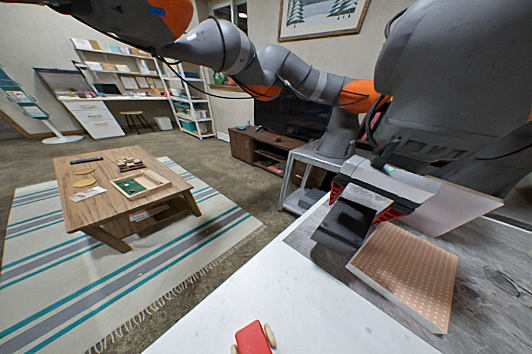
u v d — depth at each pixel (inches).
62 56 86.37
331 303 10.71
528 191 25.92
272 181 69.73
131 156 51.45
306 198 47.42
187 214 49.40
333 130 30.78
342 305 10.65
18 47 76.76
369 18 38.88
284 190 44.60
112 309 28.37
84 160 45.91
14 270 32.83
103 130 97.77
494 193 22.33
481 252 14.99
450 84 4.78
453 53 4.43
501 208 21.21
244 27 91.99
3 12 70.14
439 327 9.15
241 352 7.86
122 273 33.60
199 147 99.50
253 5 53.97
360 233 9.27
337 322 9.85
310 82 23.16
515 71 3.98
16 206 47.93
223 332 9.14
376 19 38.25
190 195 41.35
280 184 68.01
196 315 9.73
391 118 6.72
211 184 64.79
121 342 25.05
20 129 89.94
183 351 8.41
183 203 47.57
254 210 53.04
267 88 22.20
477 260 14.21
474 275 12.98
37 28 77.35
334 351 8.75
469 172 22.59
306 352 8.66
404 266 12.26
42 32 78.77
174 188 37.94
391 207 8.87
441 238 16.17
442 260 12.91
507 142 20.04
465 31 4.13
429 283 11.26
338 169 30.43
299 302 10.65
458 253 14.73
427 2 4.82
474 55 4.19
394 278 11.42
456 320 10.28
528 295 11.89
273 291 11.12
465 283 12.38
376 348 8.96
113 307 28.62
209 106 101.47
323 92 24.32
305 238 15.13
